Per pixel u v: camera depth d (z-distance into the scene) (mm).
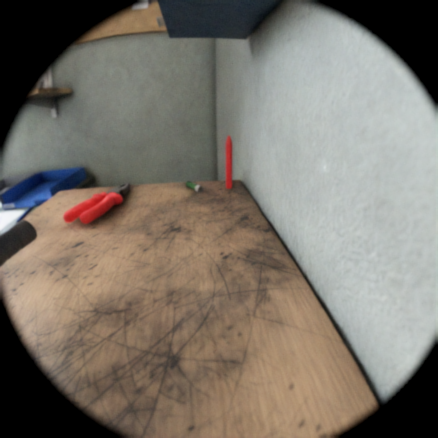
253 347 160
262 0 206
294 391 130
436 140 84
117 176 1093
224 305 196
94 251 267
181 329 174
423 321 97
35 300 190
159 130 1016
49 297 195
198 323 179
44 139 932
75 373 133
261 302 200
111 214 362
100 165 1050
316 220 208
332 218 181
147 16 750
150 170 1107
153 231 313
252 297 205
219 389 133
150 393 128
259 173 388
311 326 175
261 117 350
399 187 112
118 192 411
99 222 337
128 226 326
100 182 1093
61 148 972
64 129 932
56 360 139
